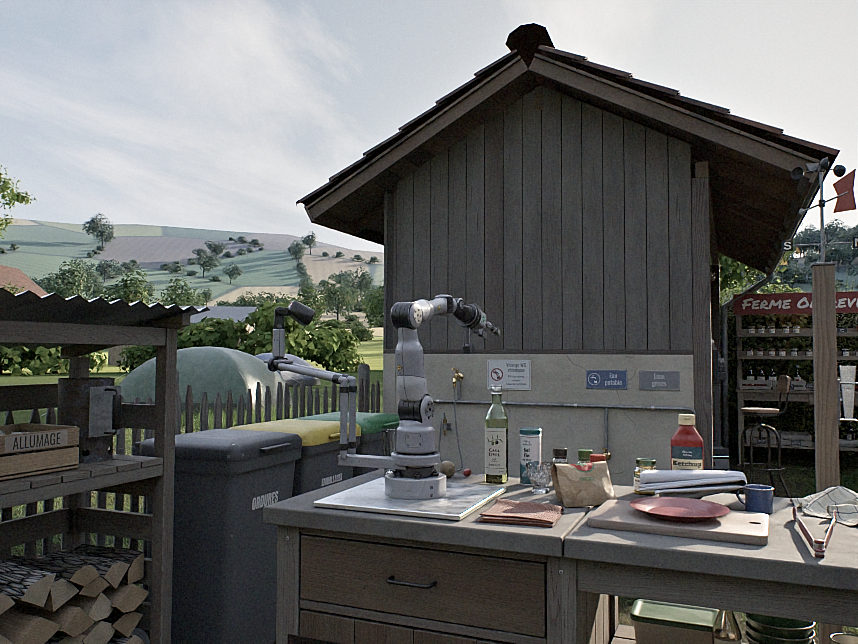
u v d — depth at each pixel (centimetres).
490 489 180.5
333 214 536.9
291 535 165.4
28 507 255.0
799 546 132.7
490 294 484.5
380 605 156.1
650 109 421.3
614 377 449.7
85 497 261.3
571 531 143.6
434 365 498.1
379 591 156.4
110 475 221.5
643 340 444.3
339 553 160.6
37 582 203.1
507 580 145.4
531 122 478.5
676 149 441.7
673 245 439.9
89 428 227.5
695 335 432.6
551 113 473.5
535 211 474.8
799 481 687.0
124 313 227.8
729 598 129.6
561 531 143.0
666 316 439.7
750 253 788.4
